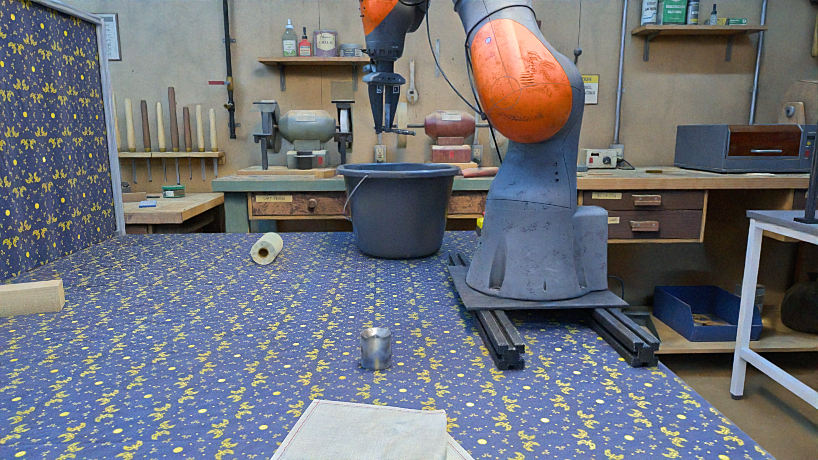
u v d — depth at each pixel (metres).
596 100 2.637
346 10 2.528
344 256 1.510
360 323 0.993
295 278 1.291
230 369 0.805
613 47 2.596
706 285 2.669
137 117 2.588
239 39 2.537
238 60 2.554
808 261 2.776
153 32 2.519
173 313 1.048
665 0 2.488
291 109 2.603
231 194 2.098
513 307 0.942
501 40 0.929
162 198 2.460
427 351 0.868
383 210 1.409
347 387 0.748
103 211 1.737
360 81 2.589
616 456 0.590
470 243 1.676
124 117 2.586
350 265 1.411
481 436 0.629
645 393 0.729
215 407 0.695
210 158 2.615
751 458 0.586
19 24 1.341
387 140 2.645
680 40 2.600
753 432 1.910
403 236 1.429
